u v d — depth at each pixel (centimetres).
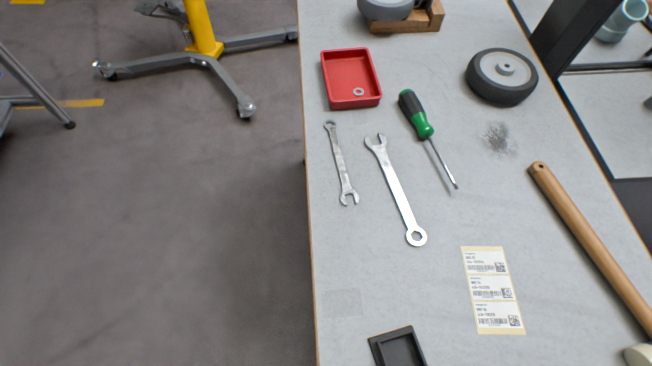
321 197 53.1
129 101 181.3
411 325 43.7
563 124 61.0
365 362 41.9
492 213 52.1
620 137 72.3
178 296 132.3
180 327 126.8
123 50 200.8
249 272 137.3
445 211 52.2
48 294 132.0
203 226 146.8
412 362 41.6
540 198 53.5
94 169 160.2
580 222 48.9
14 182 156.2
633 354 41.0
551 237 50.3
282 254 141.2
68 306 129.9
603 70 84.4
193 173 159.8
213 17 217.0
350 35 72.2
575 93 78.5
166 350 122.9
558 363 42.2
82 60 196.2
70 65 194.1
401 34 72.6
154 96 183.2
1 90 183.8
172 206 151.3
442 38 72.1
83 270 136.7
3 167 160.1
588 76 81.2
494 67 63.1
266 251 141.7
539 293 46.3
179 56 184.3
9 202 151.2
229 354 122.6
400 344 42.5
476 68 62.3
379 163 56.1
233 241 143.7
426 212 52.1
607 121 74.4
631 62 83.7
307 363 121.5
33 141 167.6
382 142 57.7
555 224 51.4
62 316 128.2
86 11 218.3
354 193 52.9
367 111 61.8
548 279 47.3
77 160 162.5
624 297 44.5
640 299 43.6
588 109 76.1
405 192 53.7
